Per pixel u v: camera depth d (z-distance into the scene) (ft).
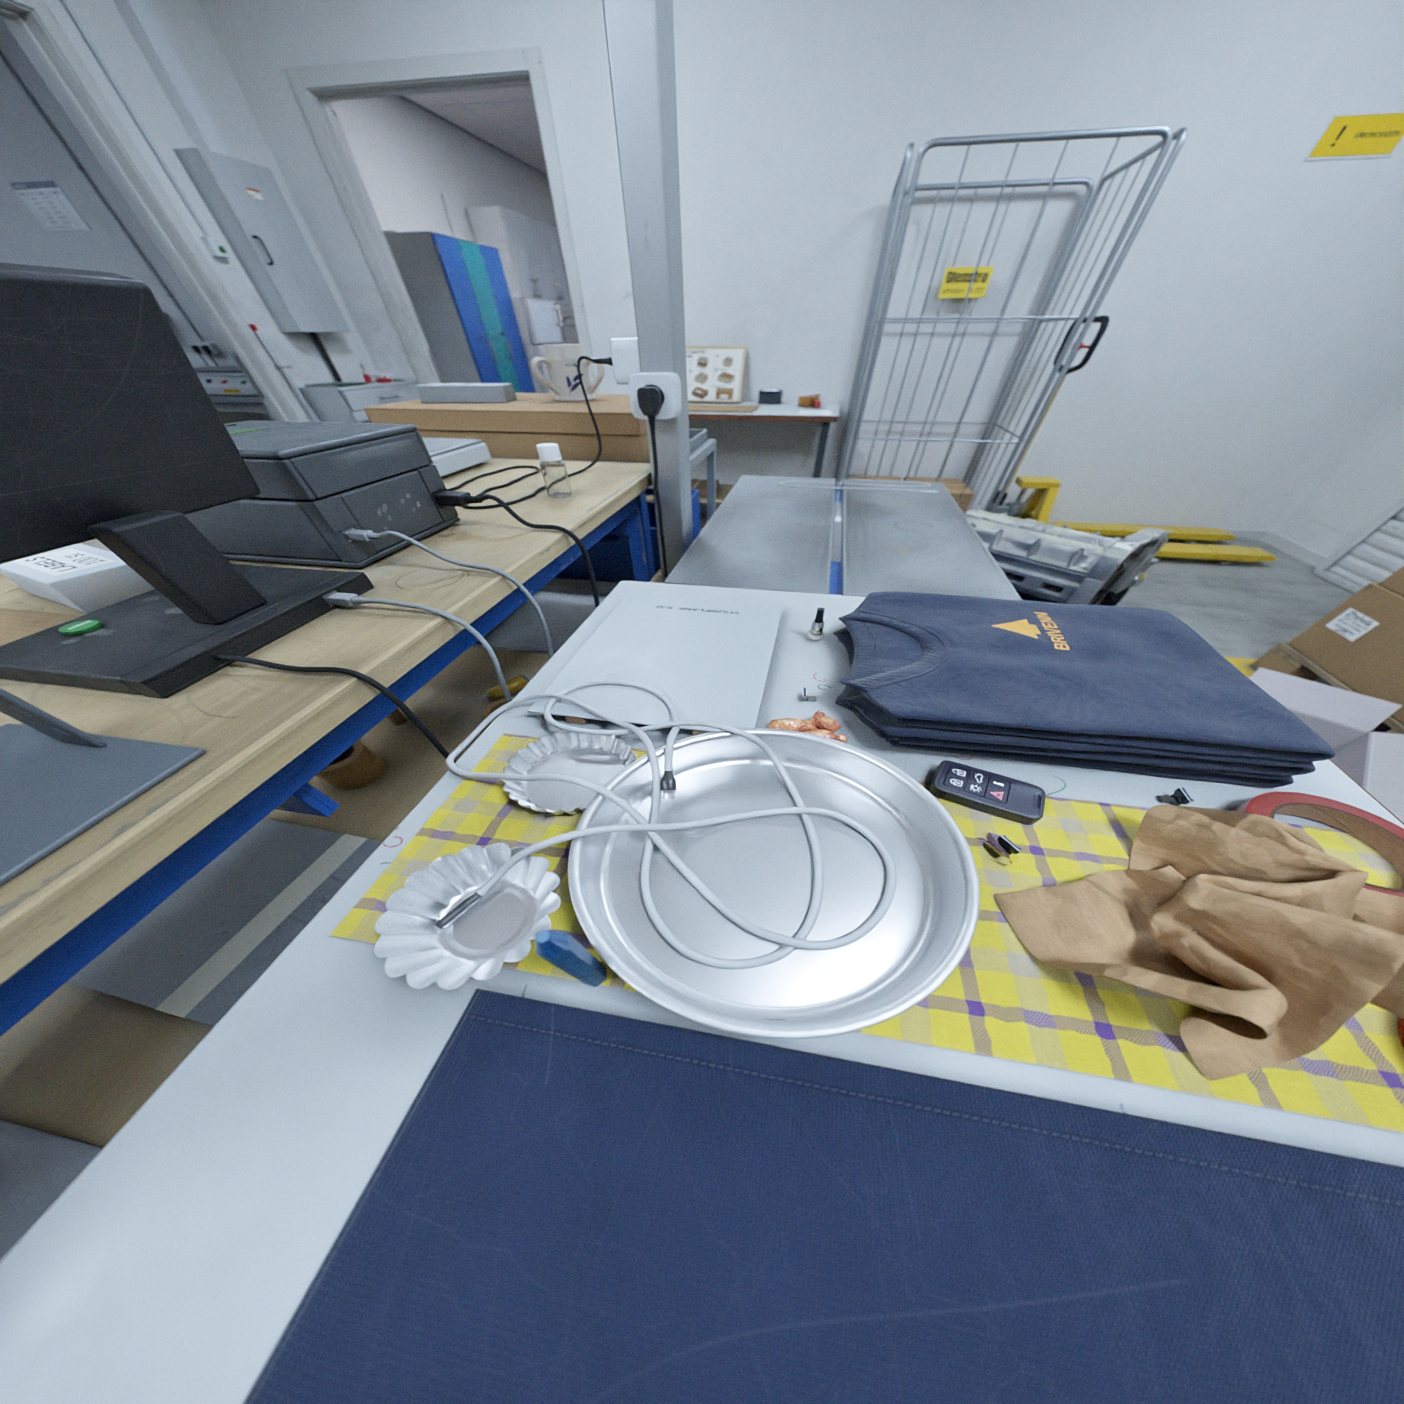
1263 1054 0.788
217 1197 0.664
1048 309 7.301
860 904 0.992
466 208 13.373
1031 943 0.926
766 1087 0.749
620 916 0.973
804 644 1.855
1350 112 5.550
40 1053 2.109
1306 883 0.846
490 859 1.013
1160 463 8.696
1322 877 0.898
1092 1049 0.797
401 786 3.361
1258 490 8.790
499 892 1.021
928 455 9.212
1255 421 7.987
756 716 1.436
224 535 1.679
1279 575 8.064
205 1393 0.541
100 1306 0.589
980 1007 0.848
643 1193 0.657
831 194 6.715
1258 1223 0.633
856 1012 0.741
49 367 0.929
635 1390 0.534
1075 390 8.042
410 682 1.517
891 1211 0.643
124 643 1.190
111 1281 0.605
